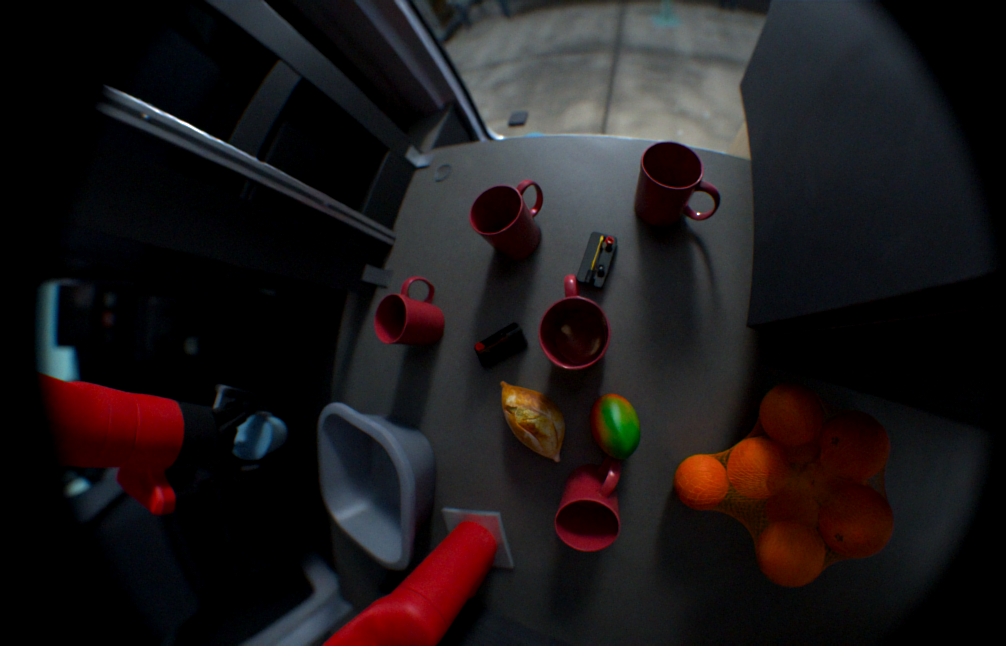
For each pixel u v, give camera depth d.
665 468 0.297
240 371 0.888
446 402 0.414
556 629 0.314
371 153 0.736
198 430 0.129
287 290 0.491
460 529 0.349
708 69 0.789
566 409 0.350
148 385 0.413
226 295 0.685
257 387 0.764
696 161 0.227
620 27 0.970
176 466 0.101
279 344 0.676
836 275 0.101
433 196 0.462
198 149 0.120
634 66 0.929
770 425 0.192
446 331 0.423
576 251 0.360
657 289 0.320
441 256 0.440
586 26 1.041
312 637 0.350
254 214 0.226
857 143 0.065
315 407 0.563
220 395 0.177
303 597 0.476
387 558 0.311
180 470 0.288
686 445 0.291
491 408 0.387
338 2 0.179
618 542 0.305
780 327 0.180
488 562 0.317
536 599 0.334
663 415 0.306
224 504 0.352
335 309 0.547
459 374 0.409
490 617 0.340
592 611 0.300
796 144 0.129
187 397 0.582
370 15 0.224
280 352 0.670
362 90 0.441
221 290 0.738
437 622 0.184
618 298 0.337
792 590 0.187
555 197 0.377
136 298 0.340
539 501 0.351
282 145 0.355
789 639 0.157
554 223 0.374
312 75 0.207
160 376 0.464
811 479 0.136
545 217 0.380
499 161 0.418
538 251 0.379
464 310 0.414
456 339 0.415
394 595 0.197
